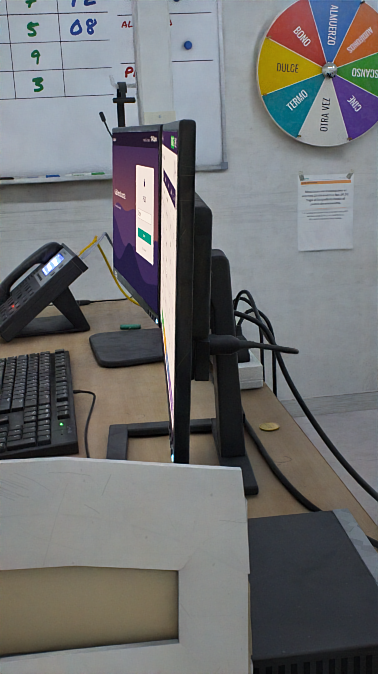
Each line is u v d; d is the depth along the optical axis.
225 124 2.818
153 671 0.384
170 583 0.394
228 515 0.385
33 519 0.378
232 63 2.786
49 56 2.680
